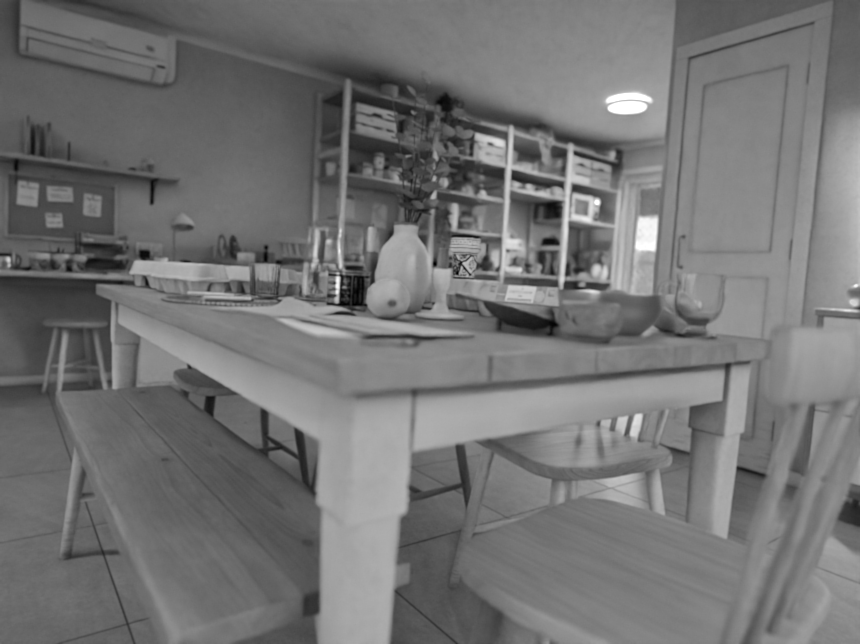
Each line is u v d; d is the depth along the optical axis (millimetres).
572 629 640
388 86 4567
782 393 494
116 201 3894
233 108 4314
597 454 1308
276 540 802
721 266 2839
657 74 4320
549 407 743
